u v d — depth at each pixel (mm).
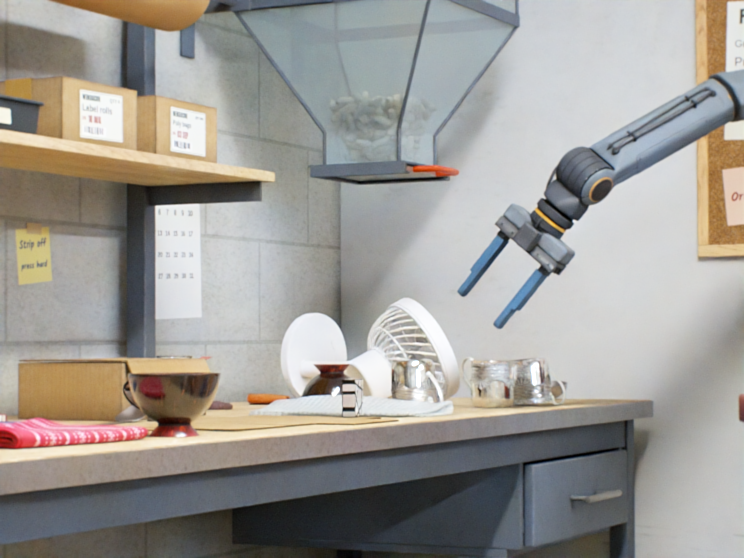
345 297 4069
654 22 3774
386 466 2725
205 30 3597
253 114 3754
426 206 3989
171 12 2982
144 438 2289
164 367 2869
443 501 3239
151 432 2338
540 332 3864
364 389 3375
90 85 2809
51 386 2826
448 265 3962
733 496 3674
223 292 3638
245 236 3716
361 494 3310
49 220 3143
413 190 4003
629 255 3783
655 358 3753
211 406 3223
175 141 3011
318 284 3984
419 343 3342
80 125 2783
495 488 3197
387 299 4024
